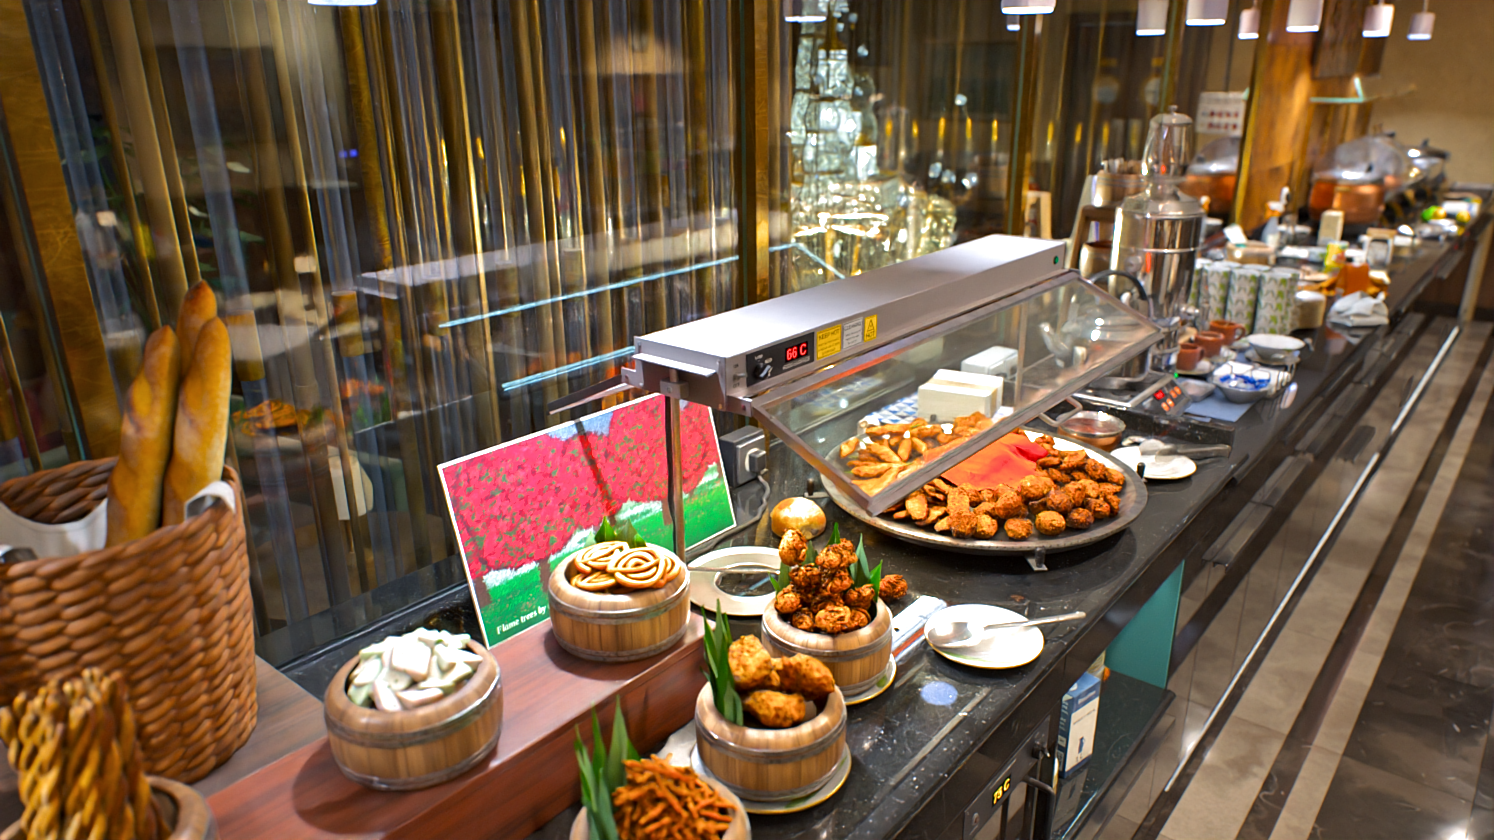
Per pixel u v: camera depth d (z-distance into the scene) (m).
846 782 1.230
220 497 1.049
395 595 1.671
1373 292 3.941
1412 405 5.374
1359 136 6.935
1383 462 4.629
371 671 1.068
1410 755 2.697
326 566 1.743
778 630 1.370
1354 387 3.571
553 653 1.288
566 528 1.621
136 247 1.412
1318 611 3.398
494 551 1.523
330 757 1.099
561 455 1.618
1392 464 4.606
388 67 1.643
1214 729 2.809
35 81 1.067
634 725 1.257
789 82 2.536
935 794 1.342
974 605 1.588
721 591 1.660
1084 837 1.926
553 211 1.969
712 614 1.605
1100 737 2.109
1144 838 2.420
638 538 1.372
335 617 1.607
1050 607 1.616
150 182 1.336
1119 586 1.685
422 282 1.700
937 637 1.493
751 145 1.999
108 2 1.260
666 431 1.510
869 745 1.295
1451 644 3.201
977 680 1.428
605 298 2.027
